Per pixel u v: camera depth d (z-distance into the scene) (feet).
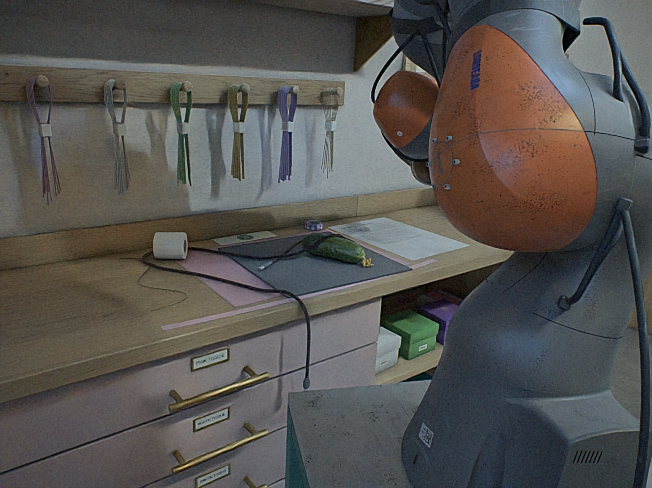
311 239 3.579
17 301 2.735
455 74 1.570
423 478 1.834
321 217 4.530
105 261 3.362
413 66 4.720
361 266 3.480
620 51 1.487
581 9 6.166
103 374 2.294
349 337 3.312
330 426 2.180
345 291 3.090
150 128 3.476
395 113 2.830
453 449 1.751
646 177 1.408
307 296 2.987
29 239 3.165
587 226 1.442
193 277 3.178
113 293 2.893
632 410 7.124
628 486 1.530
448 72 1.638
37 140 3.091
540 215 1.395
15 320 2.533
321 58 4.144
